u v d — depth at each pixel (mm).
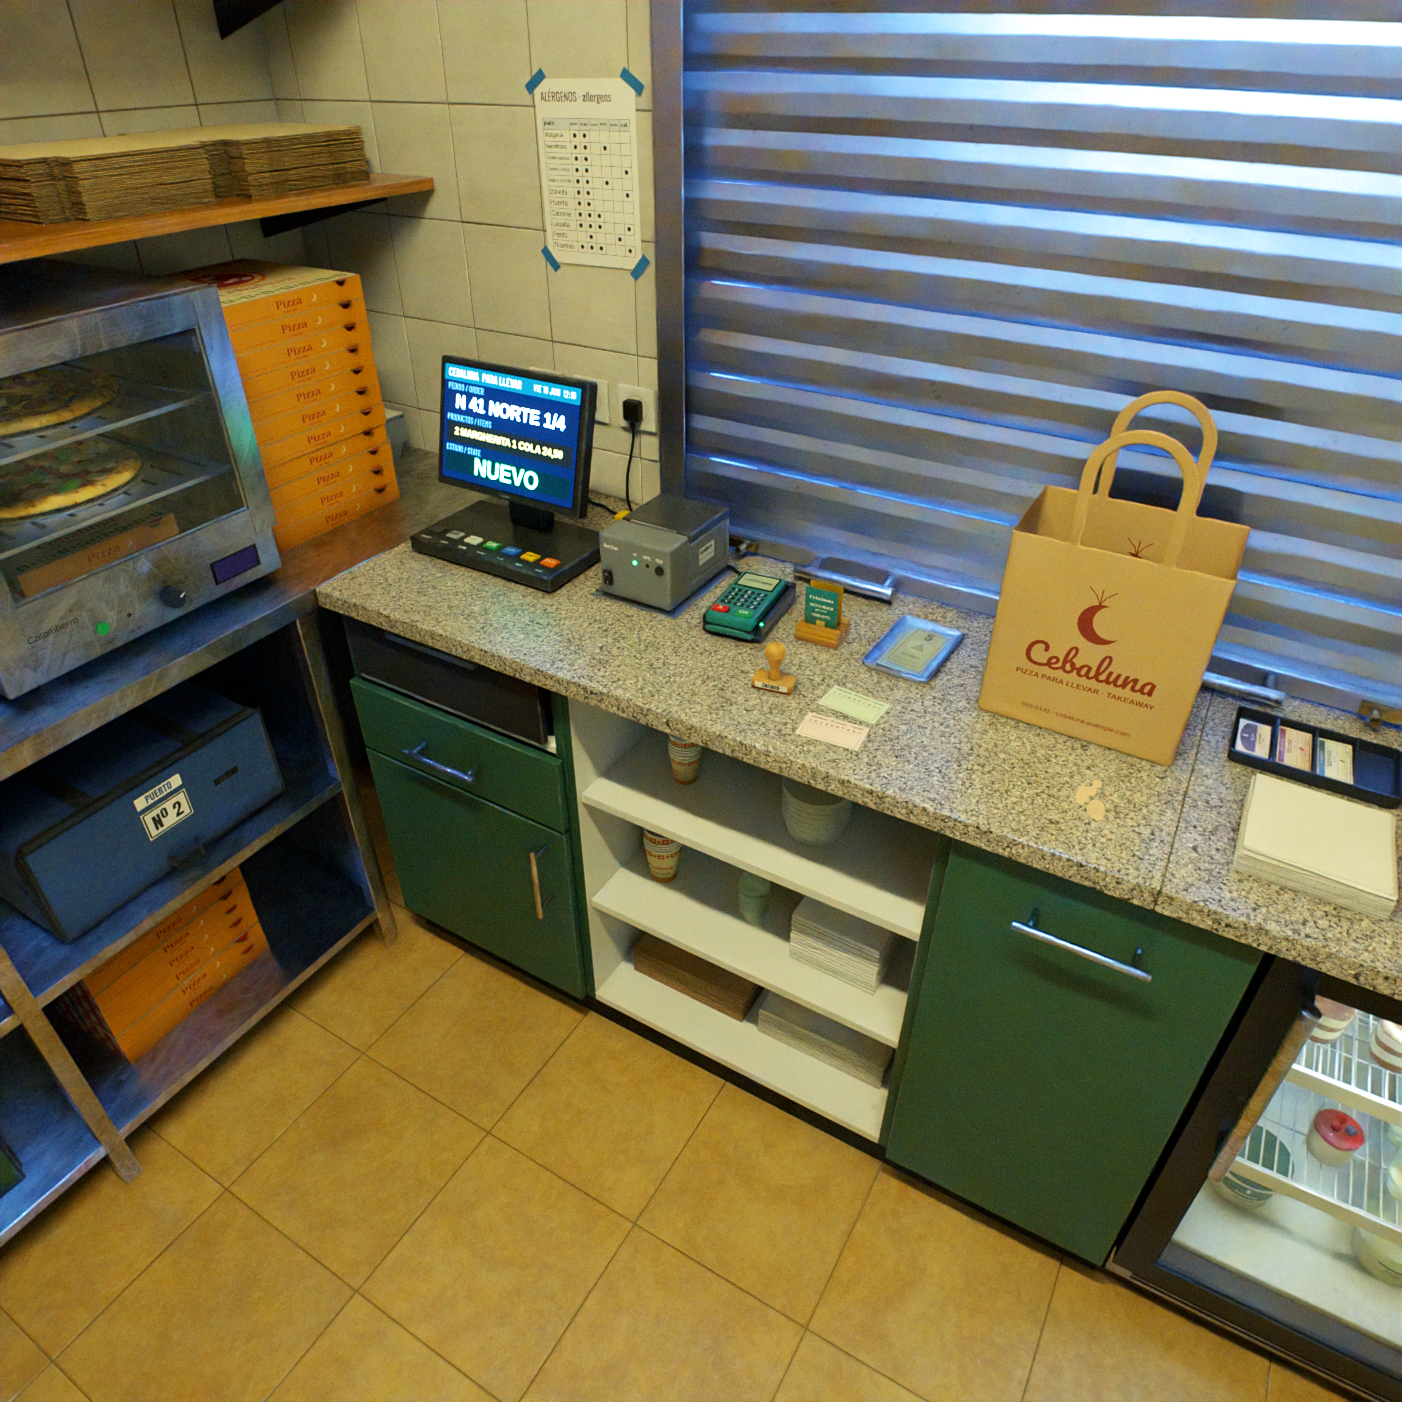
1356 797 1214
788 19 1360
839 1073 1787
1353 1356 1342
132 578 1419
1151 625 1188
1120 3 1156
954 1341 1515
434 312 2007
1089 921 1185
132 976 1718
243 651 1910
